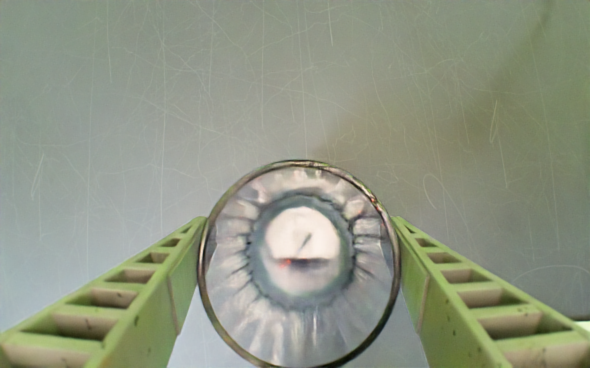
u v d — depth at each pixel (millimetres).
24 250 213
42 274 211
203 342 207
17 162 220
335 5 232
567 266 211
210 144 221
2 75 228
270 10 231
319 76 226
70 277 211
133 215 216
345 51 228
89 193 218
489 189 217
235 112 223
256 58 227
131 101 225
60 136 222
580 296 208
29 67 228
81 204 217
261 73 226
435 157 219
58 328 71
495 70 226
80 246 214
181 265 101
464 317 71
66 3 234
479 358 62
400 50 228
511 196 216
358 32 229
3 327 207
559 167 218
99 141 222
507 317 71
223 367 205
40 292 210
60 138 222
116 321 70
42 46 230
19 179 219
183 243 110
